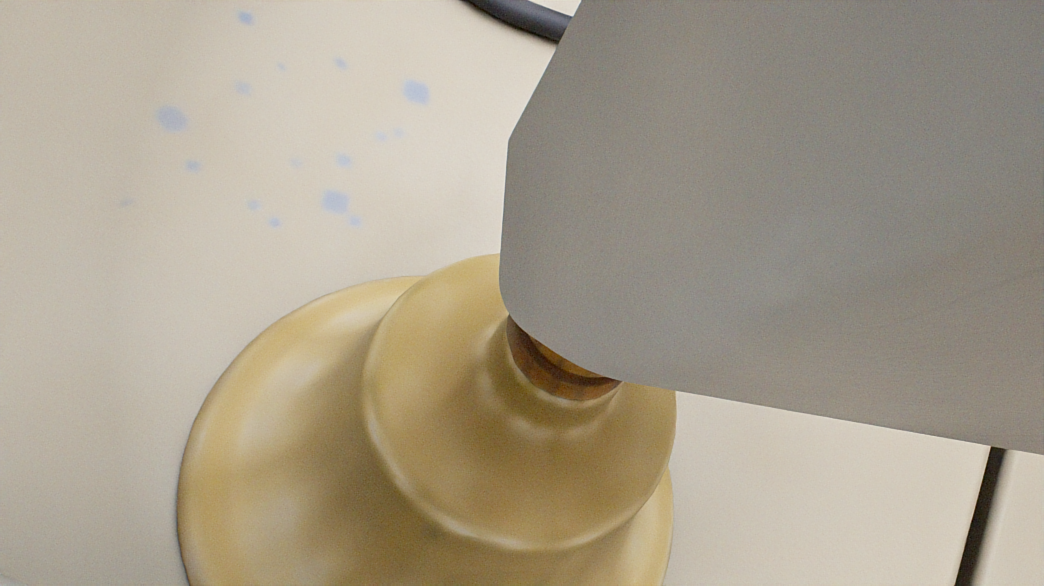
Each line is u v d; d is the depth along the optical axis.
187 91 0.213
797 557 0.236
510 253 0.081
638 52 0.057
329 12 0.233
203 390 0.195
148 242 0.200
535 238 0.074
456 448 0.153
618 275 0.055
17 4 0.204
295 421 0.177
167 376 0.193
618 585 0.199
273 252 0.209
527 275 0.075
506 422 0.153
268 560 0.176
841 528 0.244
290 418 0.178
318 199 0.217
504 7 0.248
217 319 0.200
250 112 0.217
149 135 0.207
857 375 0.051
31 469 0.178
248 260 0.206
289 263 0.210
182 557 0.182
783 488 0.241
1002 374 0.050
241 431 0.184
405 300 0.161
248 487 0.179
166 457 0.188
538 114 0.078
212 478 0.182
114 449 0.185
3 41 0.201
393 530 0.160
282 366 0.190
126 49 0.211
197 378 0.195
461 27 0.247
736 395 0.062
